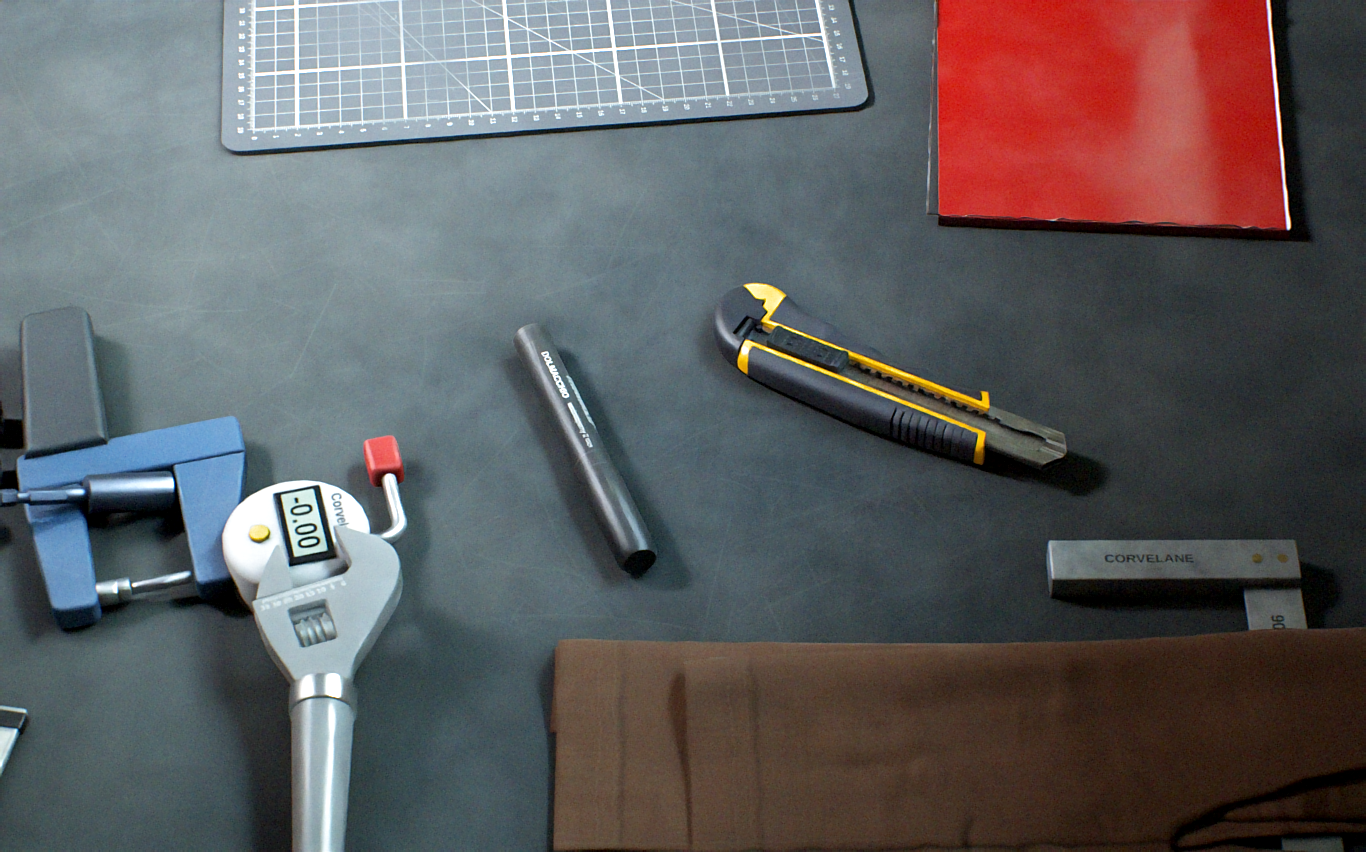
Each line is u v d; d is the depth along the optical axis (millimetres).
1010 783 1106
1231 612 1171
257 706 1144
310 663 1121
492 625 1171
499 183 1354
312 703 1102
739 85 1396
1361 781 1099
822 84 1396
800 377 1244
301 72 1407
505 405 1255
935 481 1222
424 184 1354
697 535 1203
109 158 1369
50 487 1194
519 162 1364
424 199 1347
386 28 1429
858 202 1342
